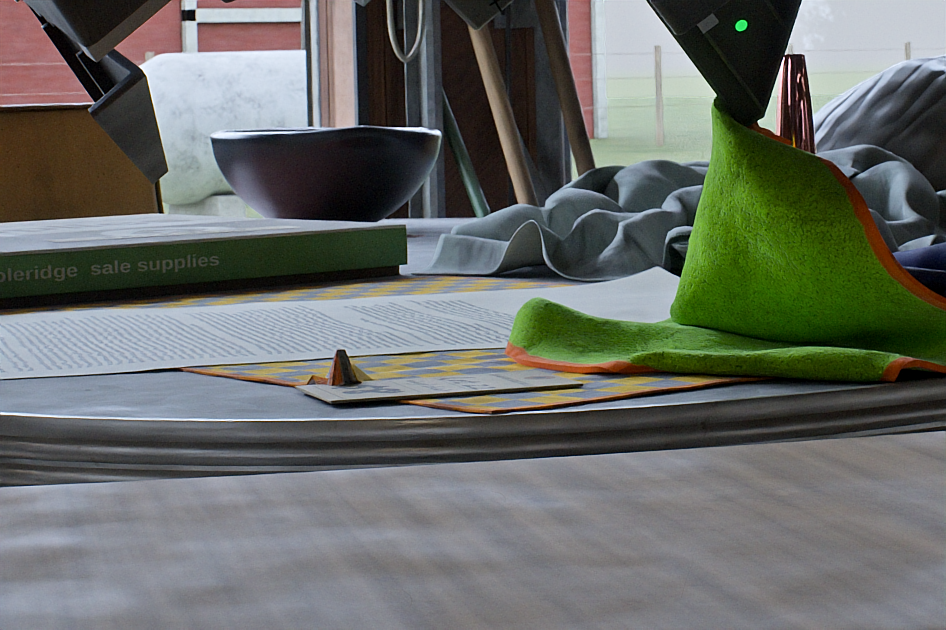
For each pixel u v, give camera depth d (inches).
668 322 43.45
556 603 22.52
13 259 52.67
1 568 24.43
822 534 25.61
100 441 34.55
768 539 25.42
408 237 74.52
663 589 23.04
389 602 22.69
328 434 34.07
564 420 34.46
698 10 36.49
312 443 34.09
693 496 28.18
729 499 27.91
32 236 58.09
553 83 150.58
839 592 22.68
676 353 37.91
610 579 23.57
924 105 124.66
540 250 58.61
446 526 26.60
